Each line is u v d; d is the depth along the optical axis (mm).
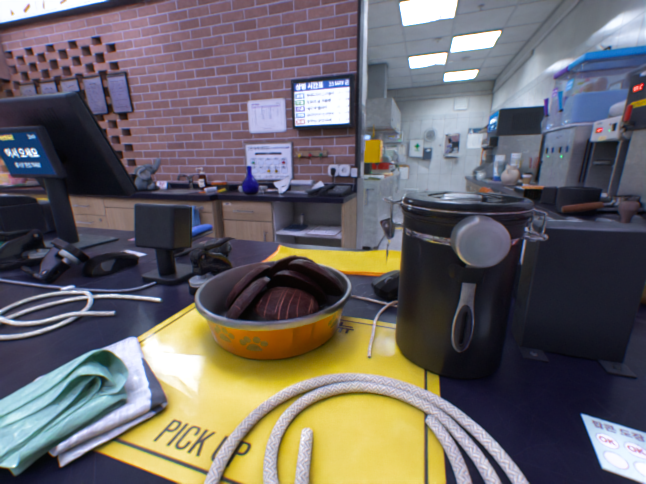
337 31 2029
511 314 454
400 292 354
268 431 261
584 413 279
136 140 2793
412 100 6825
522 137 3337
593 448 246
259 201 2114
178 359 358
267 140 2382
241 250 798
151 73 2569
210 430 263
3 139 758
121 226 2515
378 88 5178
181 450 246
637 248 312
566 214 1240
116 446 251
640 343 383
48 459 243
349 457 238
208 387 313
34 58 2935
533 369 336
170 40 2440
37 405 267
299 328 334
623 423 269
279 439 246
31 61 2956
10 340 406
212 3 2257
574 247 329
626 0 2147
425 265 307
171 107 2592
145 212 568
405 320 344
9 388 320
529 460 236
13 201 935
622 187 1347
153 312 473
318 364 345
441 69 5486
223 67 2350
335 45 2054
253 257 738
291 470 229
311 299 397
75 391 273
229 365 346
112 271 639
